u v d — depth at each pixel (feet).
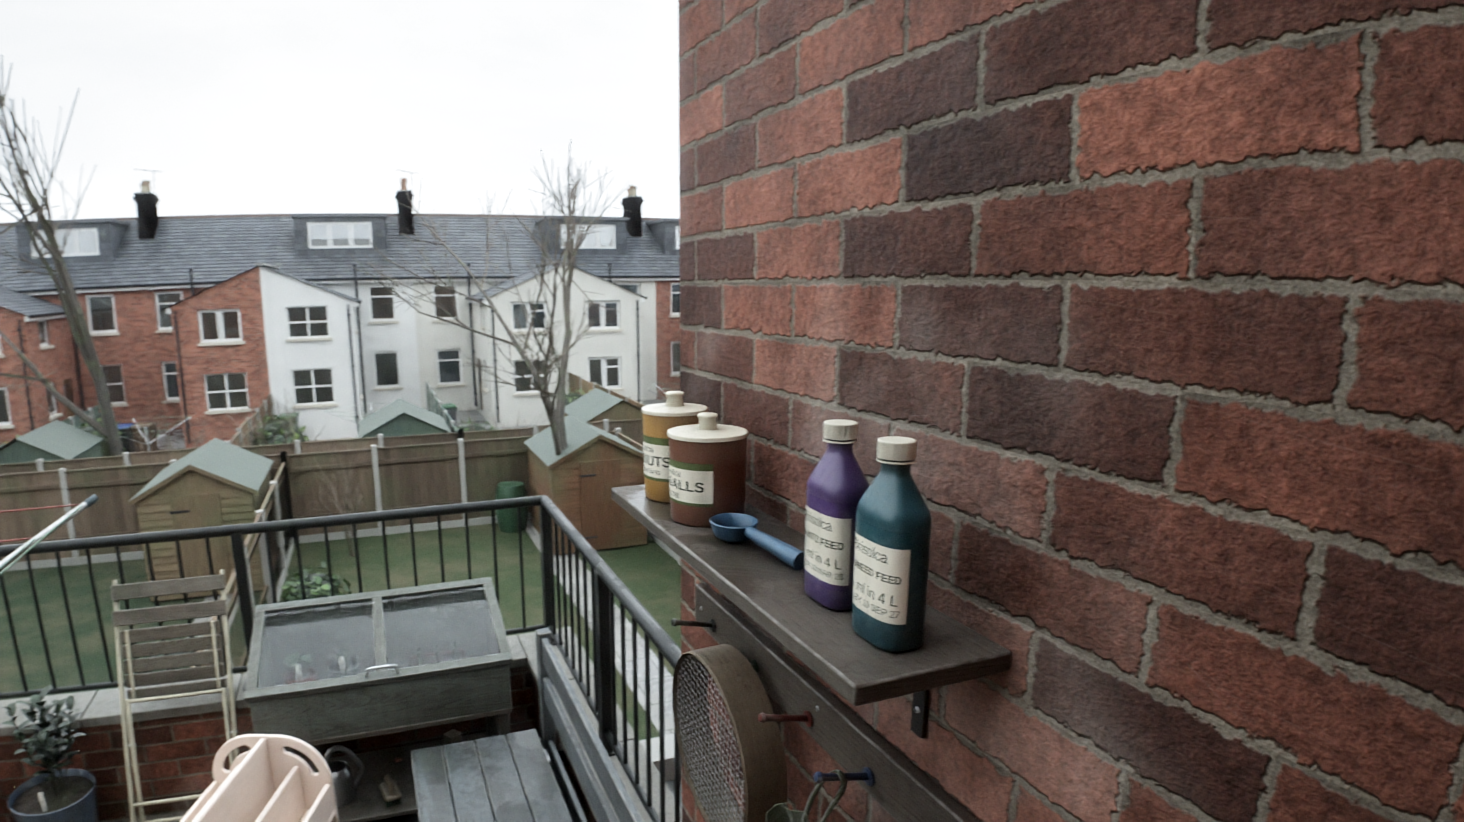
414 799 9.232
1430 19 1.167
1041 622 2.245
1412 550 1.321
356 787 9.273
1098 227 1.954
